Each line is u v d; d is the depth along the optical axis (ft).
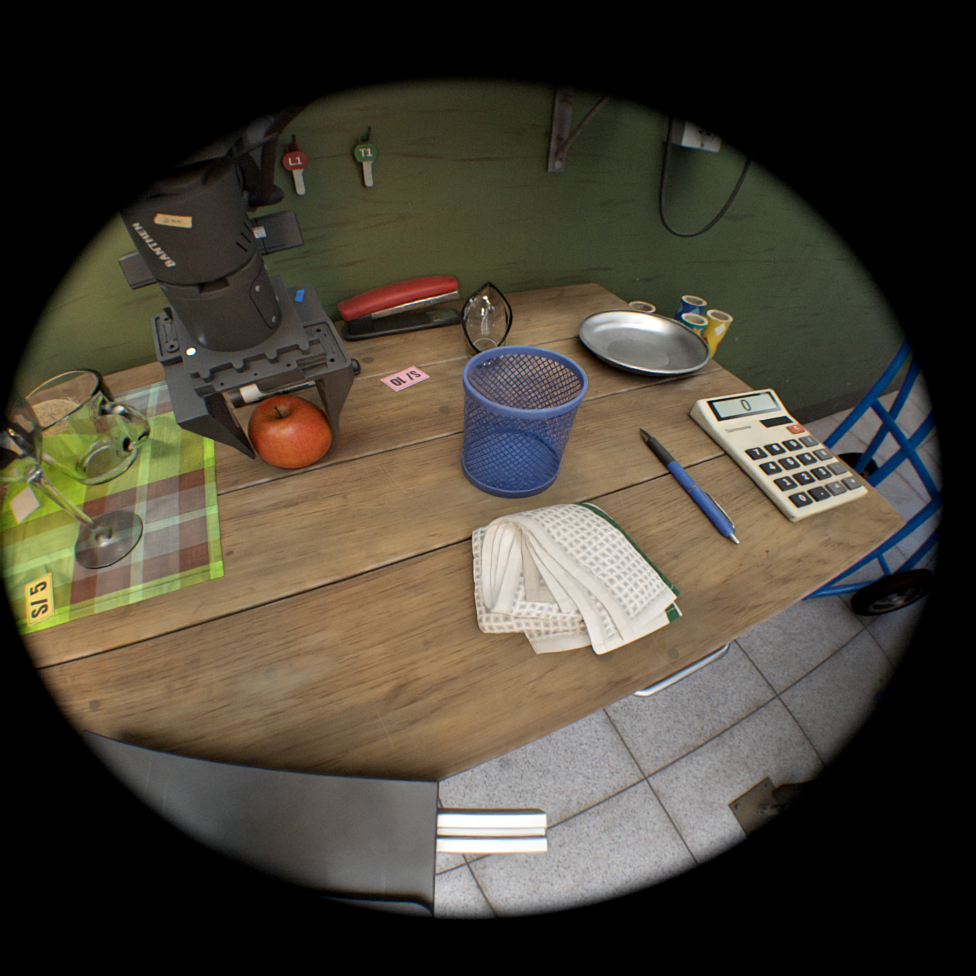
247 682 0.741
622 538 0.856
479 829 0.558
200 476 1.075
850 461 3.494
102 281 1.169
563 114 1.266
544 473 1.097
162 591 0.852
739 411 1.228
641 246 1.917
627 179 1.591
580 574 0.784
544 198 1.556
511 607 0.764
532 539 0.813
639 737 2.692
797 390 4.045
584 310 1.752
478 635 0.818
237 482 1.067
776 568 0.927
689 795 2.424
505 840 0.540
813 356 3.571
